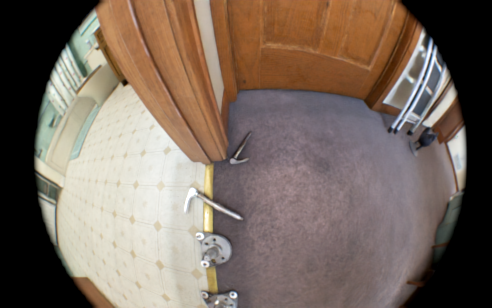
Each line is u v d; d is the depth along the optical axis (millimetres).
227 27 291
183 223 369
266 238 353
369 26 206
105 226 318
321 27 307
